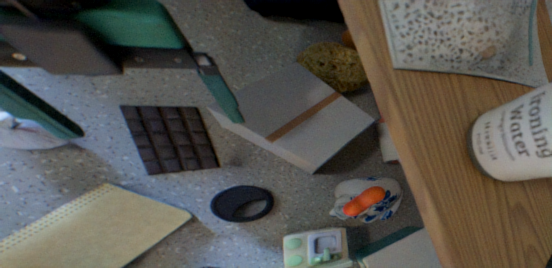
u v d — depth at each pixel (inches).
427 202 6.15
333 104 16.18
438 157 6.45
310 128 15.09
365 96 21.53
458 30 6.42
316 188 18.10
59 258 10.71
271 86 14.09
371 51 5.65
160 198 13.20
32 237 10.32
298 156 14.47
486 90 8.14
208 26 15.39
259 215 15.11
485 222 7.27
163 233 12.79
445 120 6.78
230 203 14.33
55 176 11.26
